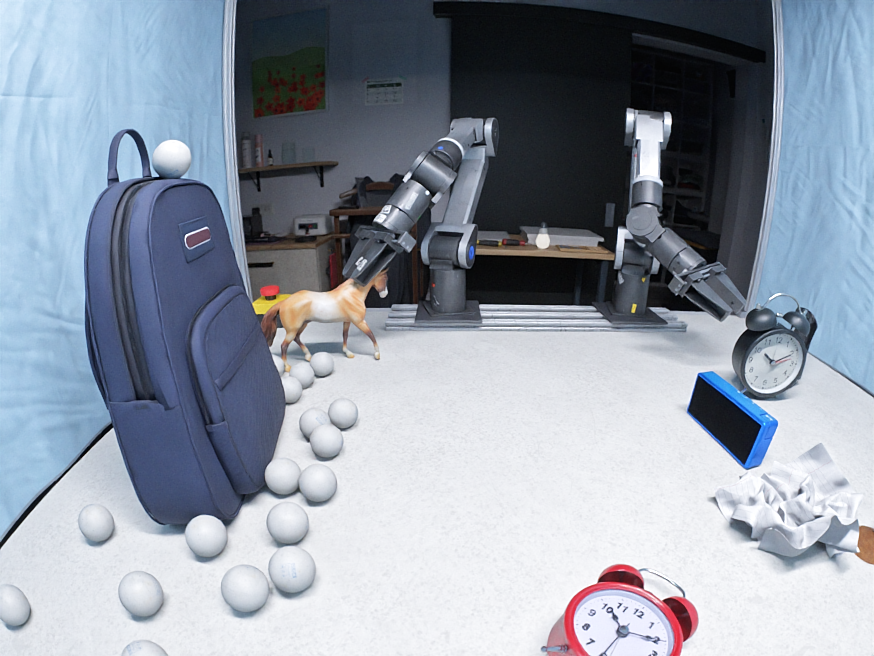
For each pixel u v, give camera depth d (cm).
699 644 22.2
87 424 40.4
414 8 173.1
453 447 46.1
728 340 76.8
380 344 72.9
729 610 24.4
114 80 38.6
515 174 202.7
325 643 23.5
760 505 31.2
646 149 68.3
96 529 26.3
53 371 34.8
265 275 190.1
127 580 21.5
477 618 26.2
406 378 61.3
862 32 40.3
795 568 26.5
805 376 61.1
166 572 26.6
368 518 35.5
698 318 89.4
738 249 220.0
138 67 42.4
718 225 263.6
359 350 70.4
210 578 27.1
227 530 32.3
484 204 209.4
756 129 188.9
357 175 210.4
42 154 29.8
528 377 62.1
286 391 51.6
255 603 23.9
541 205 208.8
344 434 47.7
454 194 80.4
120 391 25.4
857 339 57.4
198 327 30.2
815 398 53.7
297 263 187.6
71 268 37.6
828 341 65.0
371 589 28.3
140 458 26.7
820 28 50.9
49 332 34.3
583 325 79.4
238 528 32.7
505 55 177.7
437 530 34.5
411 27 177.6
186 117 58.3
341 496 38.0
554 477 41.2
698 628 23.5
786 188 74.7
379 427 49.4
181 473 28.1
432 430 49.1
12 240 27.4
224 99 67.9
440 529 34.7
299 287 192.5
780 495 34.6
